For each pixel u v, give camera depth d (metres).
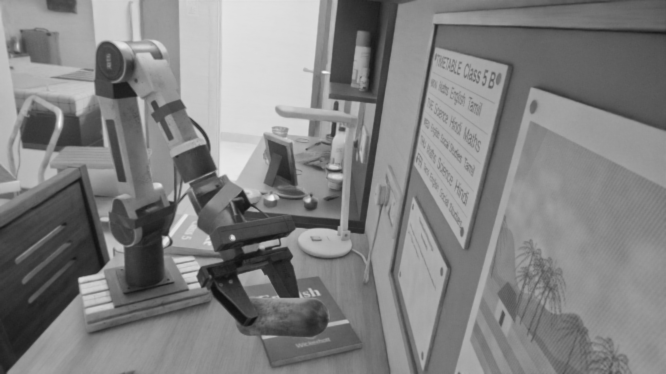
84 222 1.081
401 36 0.977
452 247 0.458
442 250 0.491
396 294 0.698
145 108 2.586
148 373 0.683
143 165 0.760
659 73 0.198
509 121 0.350
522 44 0.340
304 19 4.133
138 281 0.798
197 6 2.948
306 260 1.053
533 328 0.275
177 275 0.857
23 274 0.867
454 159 0.466
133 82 0.668
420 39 0.772
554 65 0.289
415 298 0.571
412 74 0.812
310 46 4.223
